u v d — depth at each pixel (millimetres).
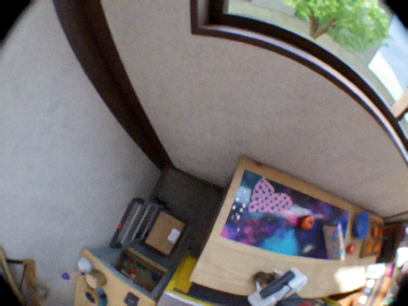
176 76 340
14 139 98
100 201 576
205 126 509
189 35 216
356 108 169
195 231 1165
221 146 593
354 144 239
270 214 474
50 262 198
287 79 225
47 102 191
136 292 389
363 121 175
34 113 155
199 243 1119
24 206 139
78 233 423
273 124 357
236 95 327
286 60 190
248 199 500
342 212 452
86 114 369
